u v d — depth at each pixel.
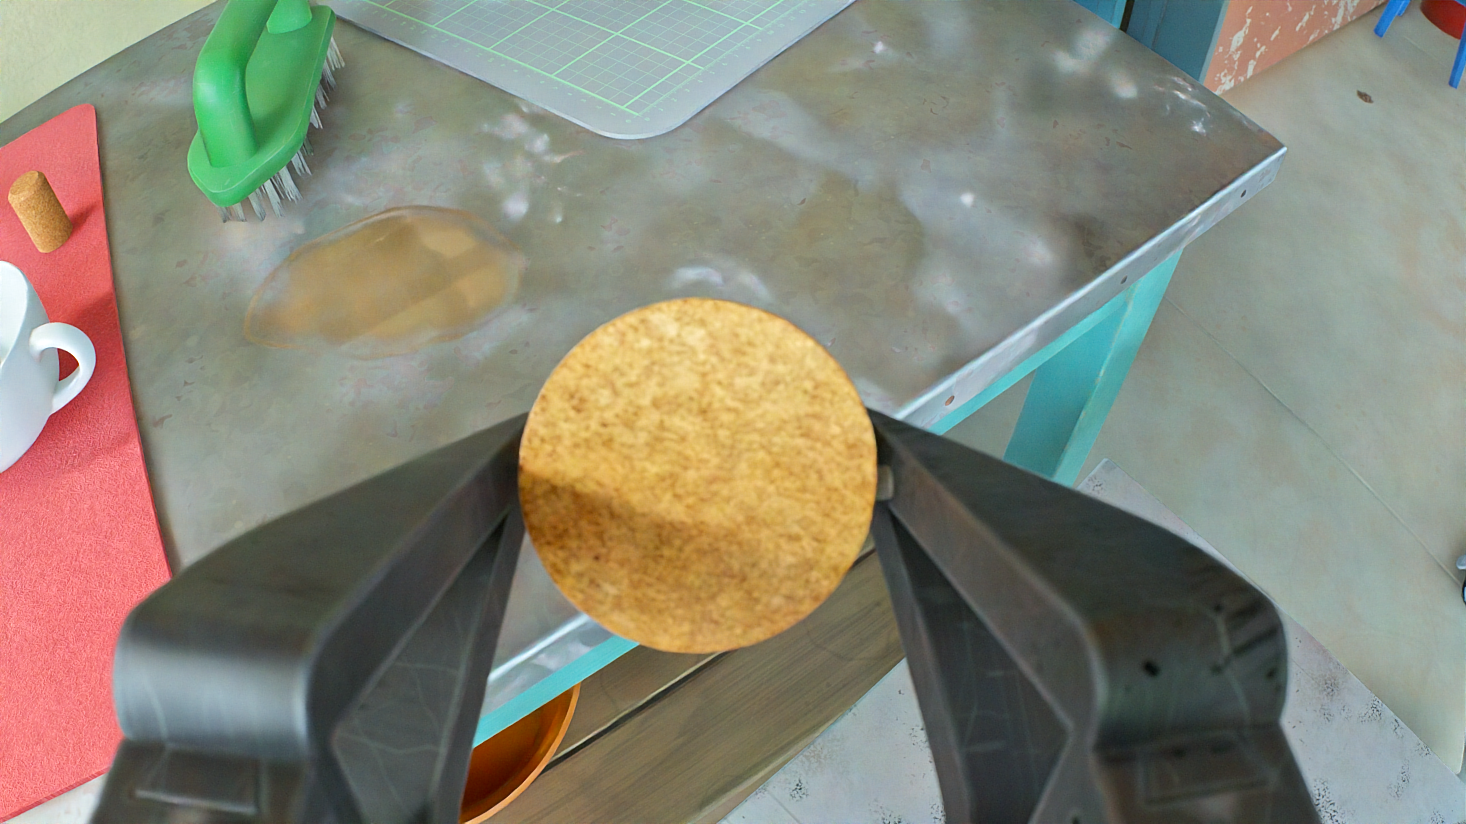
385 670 0.113
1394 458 1.250
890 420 0.135
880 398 0.368
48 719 0.291
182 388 0.381
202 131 0.396
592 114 0.466
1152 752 0.071
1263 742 0.071
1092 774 0.071
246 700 0.071
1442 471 1.232
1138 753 0.071
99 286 0.415
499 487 0.125
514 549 0.134
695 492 0.124
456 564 0.109
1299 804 0.065
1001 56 0.498
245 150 0.406
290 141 0.418
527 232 0.424
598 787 0.851
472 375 0.379
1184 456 1.267
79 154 0.482
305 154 0.466
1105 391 0.663
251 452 0.361
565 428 0.122
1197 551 0.085
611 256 0.413
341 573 0.085
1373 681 1.055
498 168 0.450
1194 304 1.427
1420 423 1.285
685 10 0.520
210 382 0.382
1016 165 0.444
